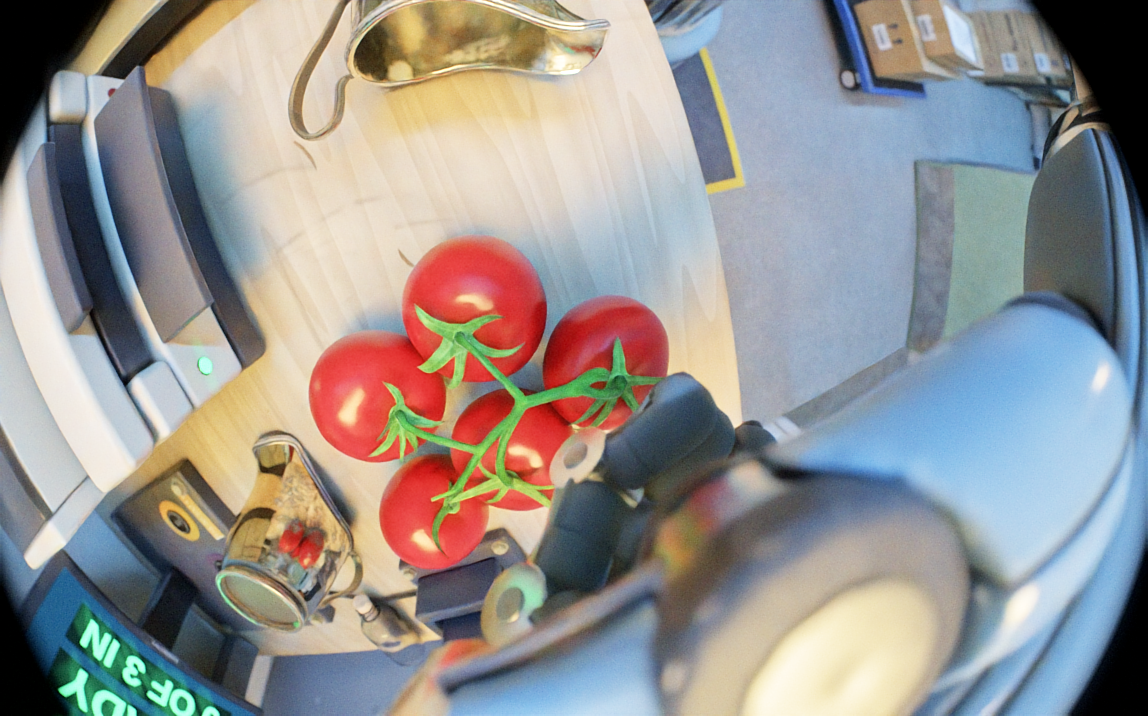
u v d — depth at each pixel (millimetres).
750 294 1209
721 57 823
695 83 857
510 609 57
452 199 160
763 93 889
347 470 214
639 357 152
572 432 179
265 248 147
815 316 1303
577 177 166
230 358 134
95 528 175
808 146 988
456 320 131
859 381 1520
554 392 135
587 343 150
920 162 1012
